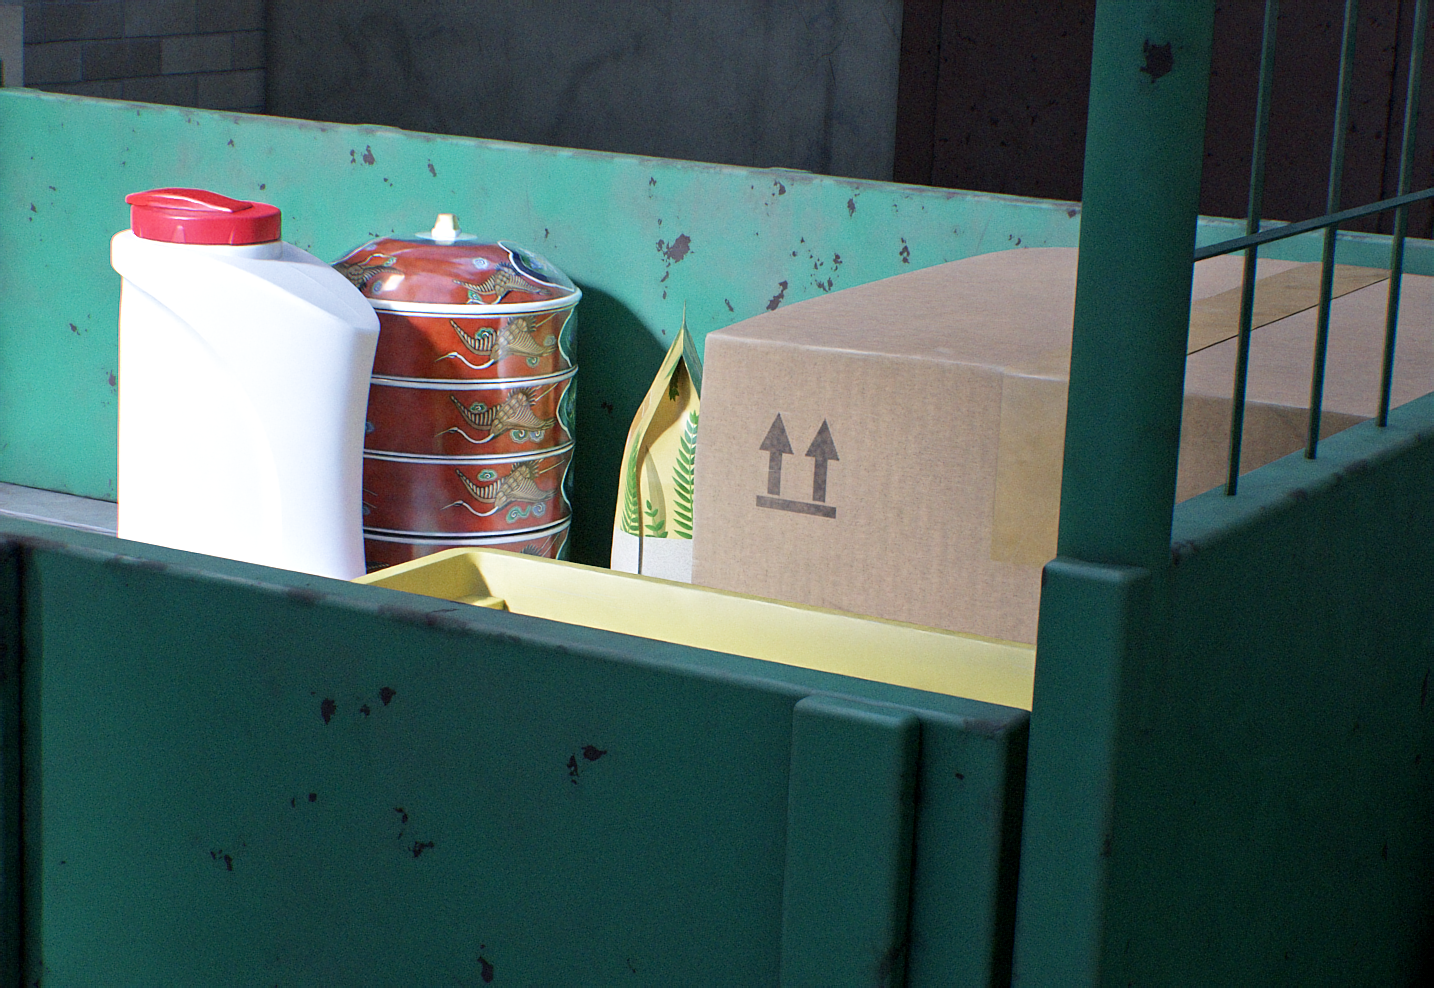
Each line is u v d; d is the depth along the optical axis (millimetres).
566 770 791
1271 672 809
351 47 7009
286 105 7124
